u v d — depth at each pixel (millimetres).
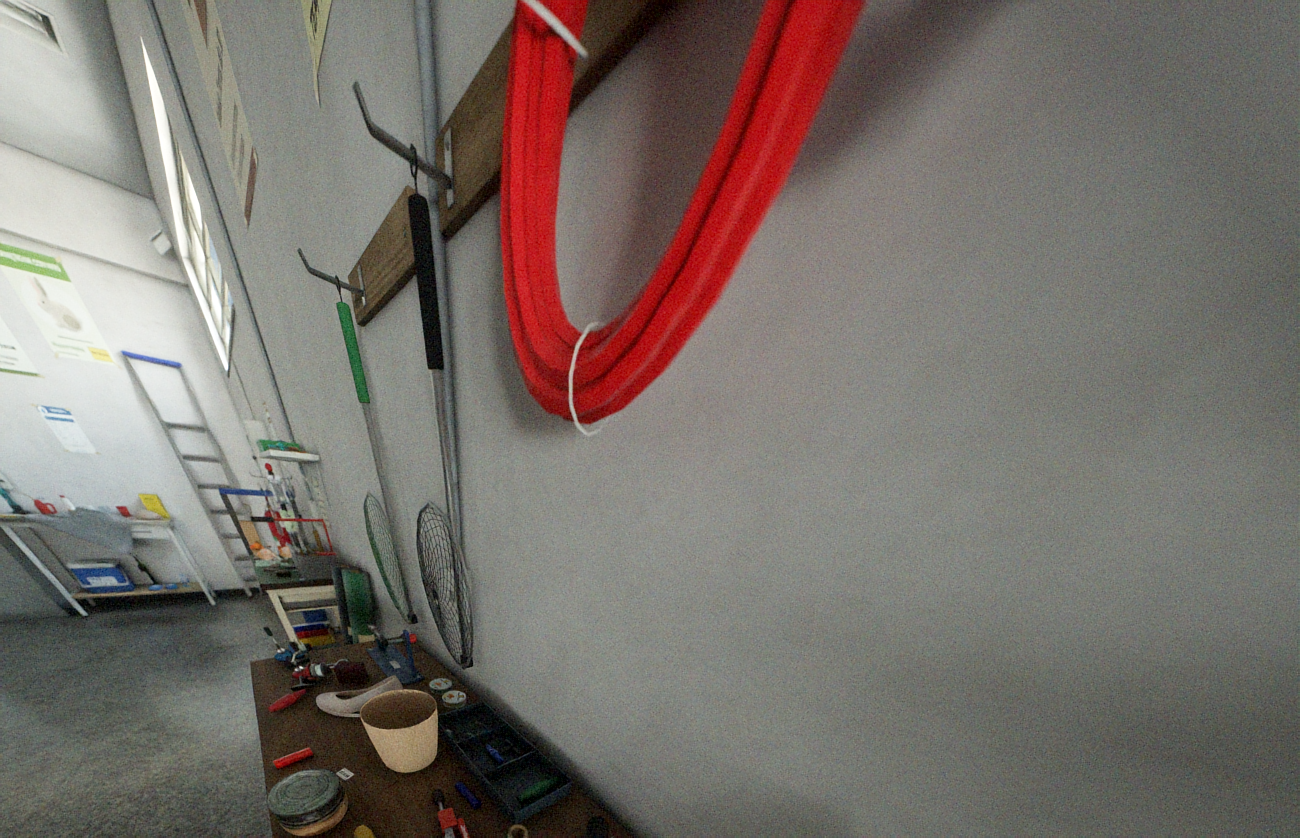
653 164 266
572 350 296
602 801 617
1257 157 133
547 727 685
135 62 1542
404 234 497
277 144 751
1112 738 195
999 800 234
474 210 404
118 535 3228
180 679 2530
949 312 189
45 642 2917
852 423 228
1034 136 161
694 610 354
